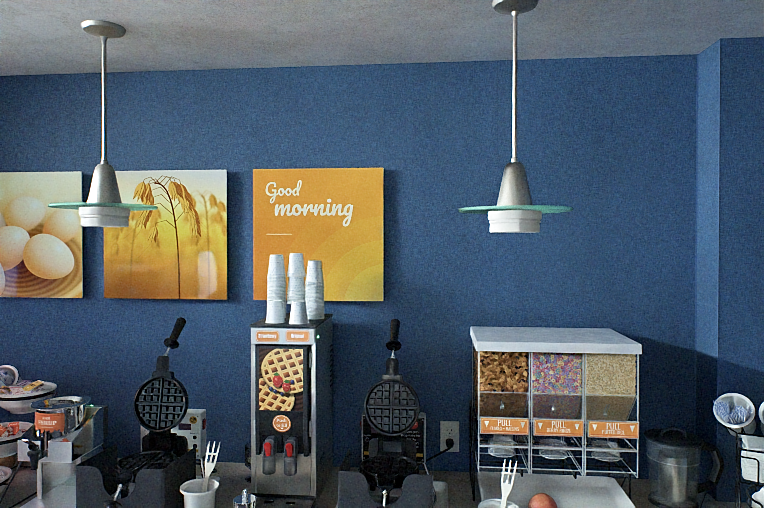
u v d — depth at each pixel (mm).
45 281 2302
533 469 1811
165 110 2271
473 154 2152
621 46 1985
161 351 2284
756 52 1896
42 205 2299
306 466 1873
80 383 2320
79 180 2282
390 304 2189
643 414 2100
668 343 2089
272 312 1912
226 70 2244
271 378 1855
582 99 2109
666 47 1996
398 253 2184
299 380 1846
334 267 2183
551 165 2123
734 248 1910
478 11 1683
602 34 1870
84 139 2307
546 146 2124
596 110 2105
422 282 2176
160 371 1935
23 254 2310
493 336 1906
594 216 2110
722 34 1870
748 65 1899
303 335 1861
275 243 2205
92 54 2072
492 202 2146
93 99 2301
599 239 2109
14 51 2040
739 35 1879
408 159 2176
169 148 2271
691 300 2079
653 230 2089
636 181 2093
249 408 2250
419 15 1713
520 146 2134
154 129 2276
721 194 1912
